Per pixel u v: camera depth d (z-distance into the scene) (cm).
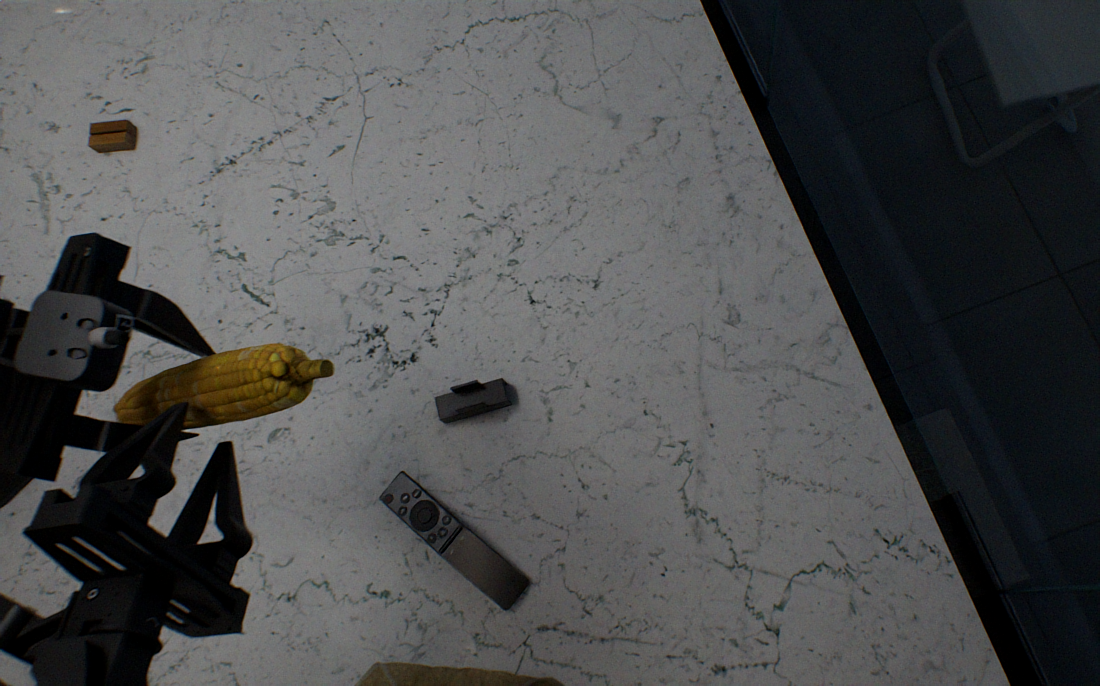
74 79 117.4
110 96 116.0
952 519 165.7
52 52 119.0
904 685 87.1
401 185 107.3
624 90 106.4
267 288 106.5
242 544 63.6
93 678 53.9
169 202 111.1
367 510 98.4
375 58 112.1
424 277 104.1
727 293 98.8
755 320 97.7
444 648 93.8
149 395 67.7
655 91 105.8
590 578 93.5
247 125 112.2
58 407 60.1
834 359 95.5
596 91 106.9
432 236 105.2
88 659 53.3
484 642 93.4
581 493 95.7
